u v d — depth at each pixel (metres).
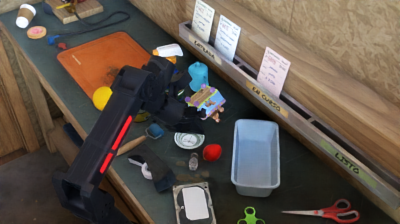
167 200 1.267
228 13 1.359
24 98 2.309
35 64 1.718
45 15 1.977
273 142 1.381
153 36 1.867
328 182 1.320
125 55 1.755
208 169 1.351
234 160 1.280
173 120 0.997
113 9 2.021
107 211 0.864
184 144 1.411
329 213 1.228
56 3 1.999
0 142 2.441
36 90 2.228
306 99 1.096
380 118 1.030
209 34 1.312
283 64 1.109
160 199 1.269
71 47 1.797
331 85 1.115
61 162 2.480
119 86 0.874
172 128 1.043
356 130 0.999
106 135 0.834
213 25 1.302
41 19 1.953
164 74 0.952
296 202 1.267
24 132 2.416
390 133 0.936
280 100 1.129
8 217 2.219
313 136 1.065
